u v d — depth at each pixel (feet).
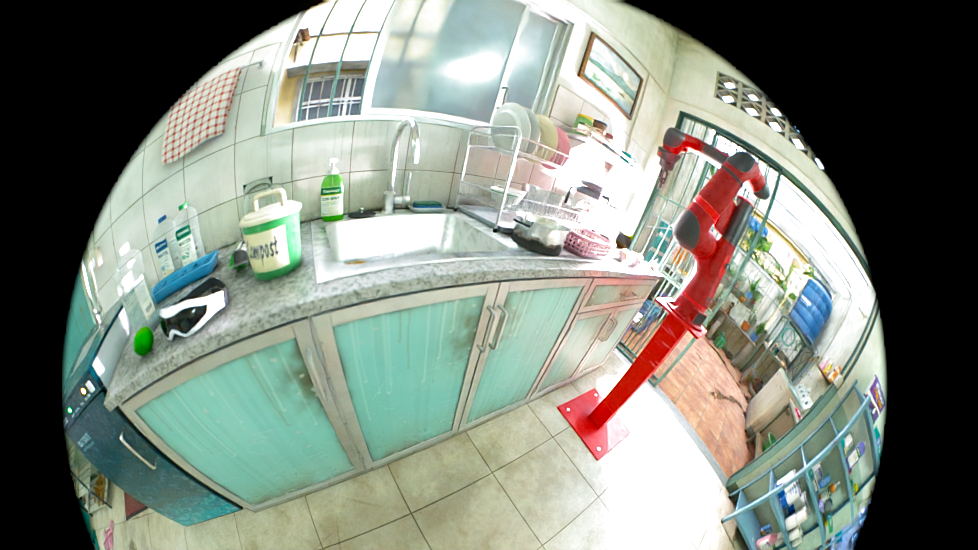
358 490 3.058
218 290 0.965
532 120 1.561
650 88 1.541
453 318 1.961
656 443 4.603
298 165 1.485
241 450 1.556
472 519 3.138
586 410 4.748
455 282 1.615
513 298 2.154
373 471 3.283
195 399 1.000
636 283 3.269
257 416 1.473
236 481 1.731
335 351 1.540
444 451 3.717
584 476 3.847
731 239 1.578
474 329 2.199
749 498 3.367
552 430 4.337
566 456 4.043
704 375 7.304
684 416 5.413
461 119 1.956
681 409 5.569
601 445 4.266
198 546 1.603
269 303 1.070
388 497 3.101
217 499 1.772
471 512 3.200
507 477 3.632
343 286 1.259
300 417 1.769
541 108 2.064
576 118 2.079
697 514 3.552
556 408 4.682
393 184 2.103
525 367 3.316
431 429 3.186
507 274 1.800
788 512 1.962
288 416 1.680
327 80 3.016
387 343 1.780
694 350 8.475
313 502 2.772
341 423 2.104
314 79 2.651
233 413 1.301
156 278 1.006
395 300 1.528
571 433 4.371
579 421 4.533
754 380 8.606
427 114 1.750
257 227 0.910
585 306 2.924
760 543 2.402
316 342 1.468
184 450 1.094
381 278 1.369
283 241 1.101
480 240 2.374
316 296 1.164
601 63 1.180
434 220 2.585
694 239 1.766
